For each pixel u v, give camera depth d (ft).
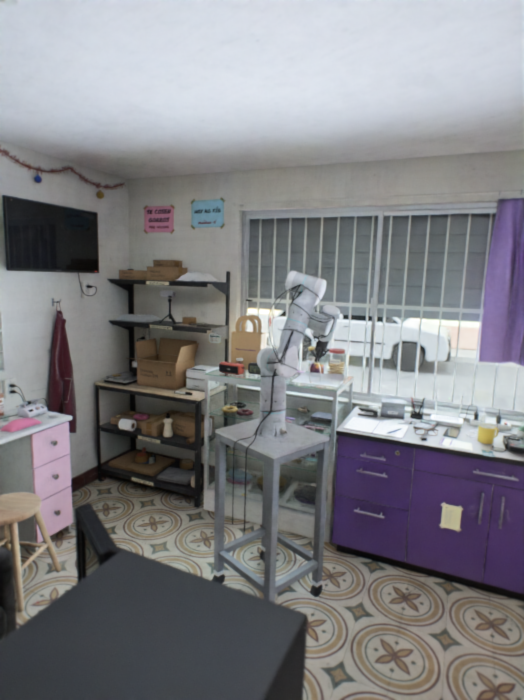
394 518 8.289
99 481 11.715
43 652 2.896
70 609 3.270
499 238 8.515
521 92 5.827
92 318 11.207
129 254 12.208
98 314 11.380
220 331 10.771
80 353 10.951
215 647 2.972
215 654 2.917
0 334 8.830
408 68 5.256
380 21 4.316
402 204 9.321
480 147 8.248
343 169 9.640
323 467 7.284
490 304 8.709
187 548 8.958
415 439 8.070
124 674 2.754
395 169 9.221
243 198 10.656
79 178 10.338
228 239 10.952
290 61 5.167
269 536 6.689
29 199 9.326
